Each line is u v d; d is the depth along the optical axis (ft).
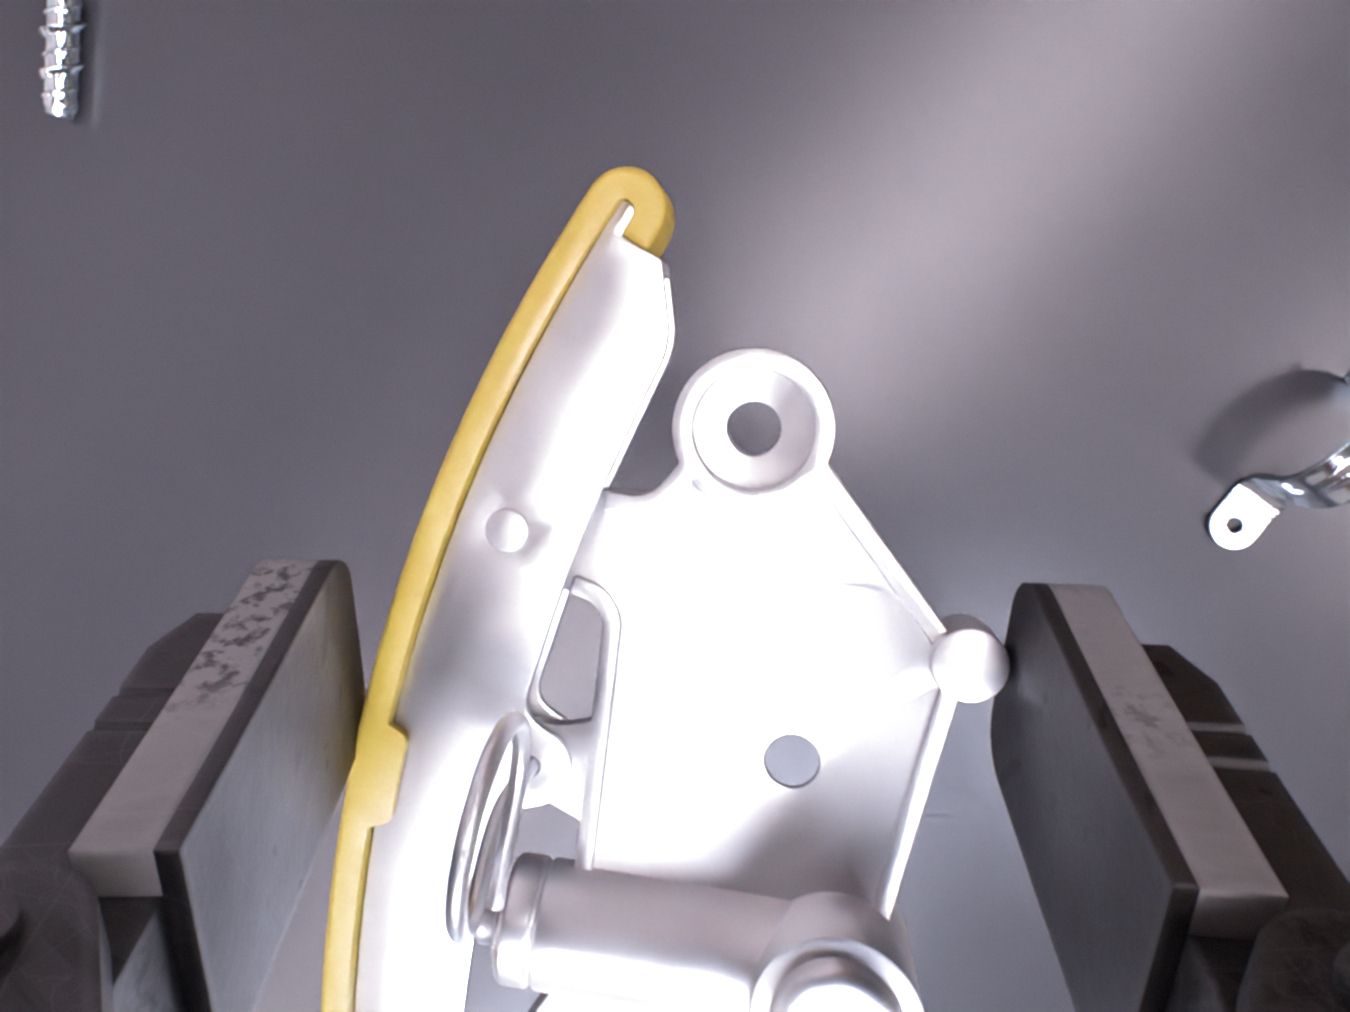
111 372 1.373
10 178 1.348
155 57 1.326
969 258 1.325
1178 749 0.286
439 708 0.380
